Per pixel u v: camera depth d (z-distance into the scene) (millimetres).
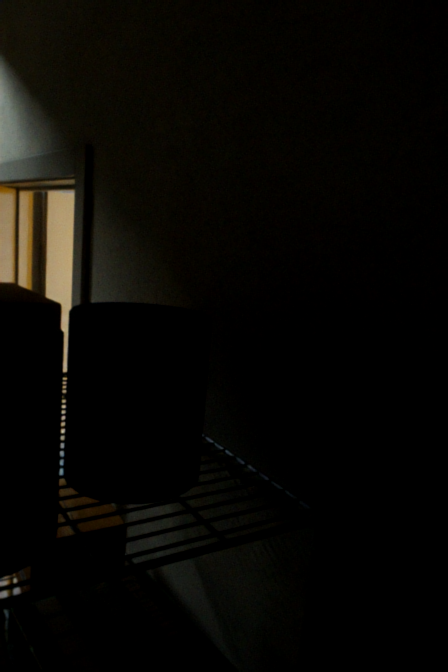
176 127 915
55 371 478
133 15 1032
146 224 1020
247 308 770
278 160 705
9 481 451
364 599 611
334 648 653
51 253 2095
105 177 1170
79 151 1248
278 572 735
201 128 852
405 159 546
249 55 746
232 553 824
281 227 704
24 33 1629
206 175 845
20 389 442
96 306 651
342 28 608
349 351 616
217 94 813
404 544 564
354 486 617
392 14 553
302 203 670
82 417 600
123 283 1116
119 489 600
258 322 751
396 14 549
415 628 556
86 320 580
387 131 563
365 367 597
